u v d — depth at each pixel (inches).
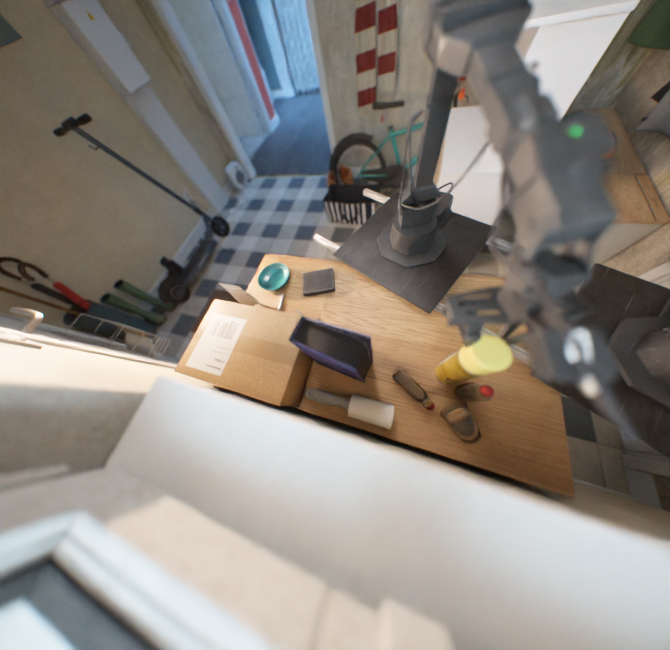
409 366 20.54
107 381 11.92
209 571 6.15
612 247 44.21
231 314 21.48
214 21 86.70
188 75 72.24
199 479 9.52
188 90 76.35
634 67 48.51
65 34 49.62
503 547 6.96
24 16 44.41
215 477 9.44
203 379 18.82
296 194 91.48
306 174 96.68
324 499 8.38
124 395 11.00
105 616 5.48
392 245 25.50
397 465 8.43
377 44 55.30
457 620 6.48
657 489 33.12
